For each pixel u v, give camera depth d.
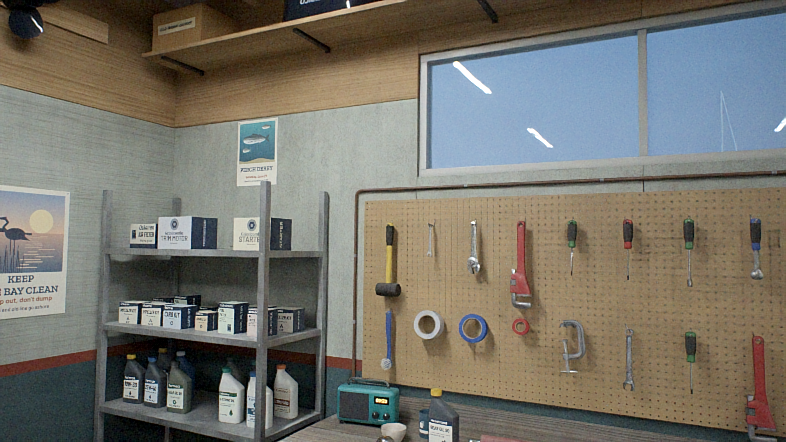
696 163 1.927
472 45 2.338
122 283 2.808
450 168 2.368
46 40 2.479
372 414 2.240
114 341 2.763
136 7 2.903
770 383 1.781
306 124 2.704
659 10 2.006
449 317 2.292
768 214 1.823
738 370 1.822
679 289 1.913
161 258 3.025
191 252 2.377
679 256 1.918
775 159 1.822
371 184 2.519
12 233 2.337
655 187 1.982
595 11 2.109
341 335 2.549
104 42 2.714
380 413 2.245
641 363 1.955
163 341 3.030
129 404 2.617
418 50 2.445
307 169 2.687
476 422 2.217
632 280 1.982
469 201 2.279
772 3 1.866
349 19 2.329
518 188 2.208
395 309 2.408
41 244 2.445
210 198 2.969
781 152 1.832
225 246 2.902
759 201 1.820
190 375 2.721
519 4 2.167
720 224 1.867
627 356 1.936
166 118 3.068
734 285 1.840
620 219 2.011
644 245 1.970
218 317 2.480
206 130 3.009
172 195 3.098
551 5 2.173
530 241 2.156
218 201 2.942
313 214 2.657
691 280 1.845
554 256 2.111
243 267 2.839
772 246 1.797
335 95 2.634
